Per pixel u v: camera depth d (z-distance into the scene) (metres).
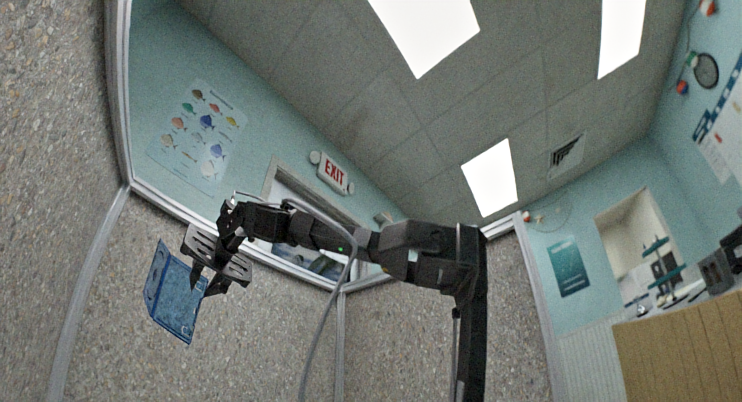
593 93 1.300
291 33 1.205
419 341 0.835
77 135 0.195
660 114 1.099
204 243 0.304
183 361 0.515
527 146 1.879
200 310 0.630
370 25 1.199
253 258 0.890
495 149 1.900
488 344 0.640
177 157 0.785
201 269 0.300
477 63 1.338
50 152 0.130
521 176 2.225
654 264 1.730
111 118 0.302
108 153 0.338
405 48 1.278
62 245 0.201
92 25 0.141
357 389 0.941
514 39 1.160
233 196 0.417
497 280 0.704
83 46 0.140
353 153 2.019
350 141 1.912
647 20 0.656
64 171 0.178
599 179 1.925
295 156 1.485
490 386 0.575
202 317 0.628
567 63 1.182
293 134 1.534
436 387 0.704
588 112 1.457
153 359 0.433
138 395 0.350
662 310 0.428
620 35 0.836
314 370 0.945
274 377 0.774
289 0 1.052
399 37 1.226
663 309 0.426
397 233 0.220
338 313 1.191
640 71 0.968
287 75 1.423
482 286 0.196
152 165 0.673
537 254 2.356
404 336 0.893
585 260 1.840
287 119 1.526
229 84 1.151
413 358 0.821
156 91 0.733
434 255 0.201
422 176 2.259
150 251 0.531
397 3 1.072
